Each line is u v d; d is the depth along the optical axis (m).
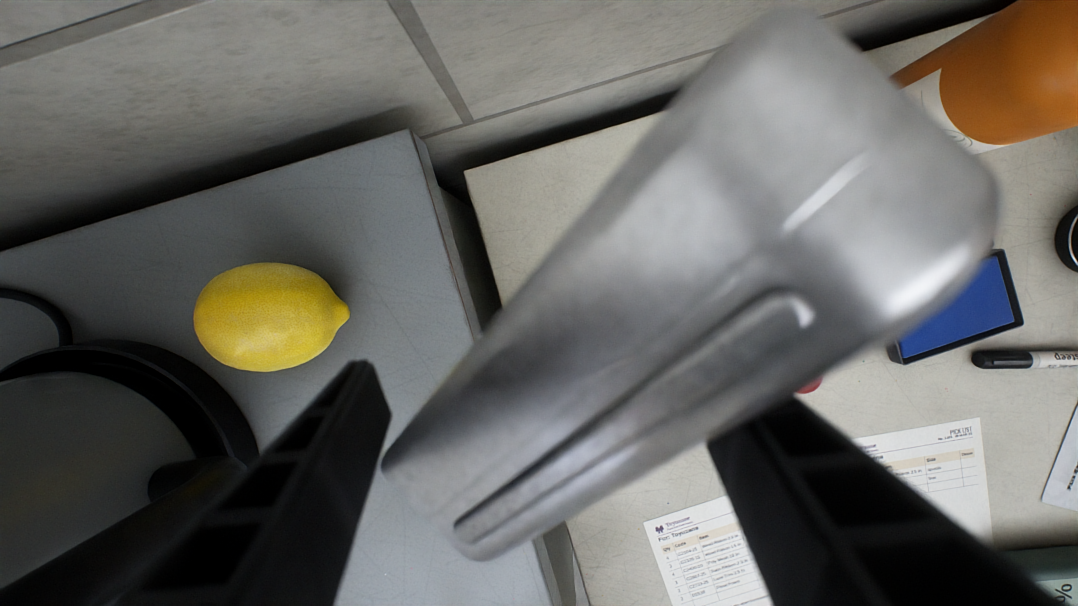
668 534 0.436
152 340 0.286
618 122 0.478
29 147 0.217
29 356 0.265
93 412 0.229
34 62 0.164
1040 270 0.406
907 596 0.056
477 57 0.253
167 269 0.281
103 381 0.250
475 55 0.250
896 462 0.425
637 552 0.439
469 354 0.068
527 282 0.058
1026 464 0.423
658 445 0.057
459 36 0.226
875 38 0.437
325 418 0.080
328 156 0.273
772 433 0.072
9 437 0.198
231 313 0.222
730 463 0.076
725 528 0.434
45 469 0.197
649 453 0.059
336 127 0.292
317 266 0.279
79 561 0.145
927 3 0.378
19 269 0.283
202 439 0.265
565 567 0.564
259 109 0.242
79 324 0.286
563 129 0.445
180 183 0.311
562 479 0.066
